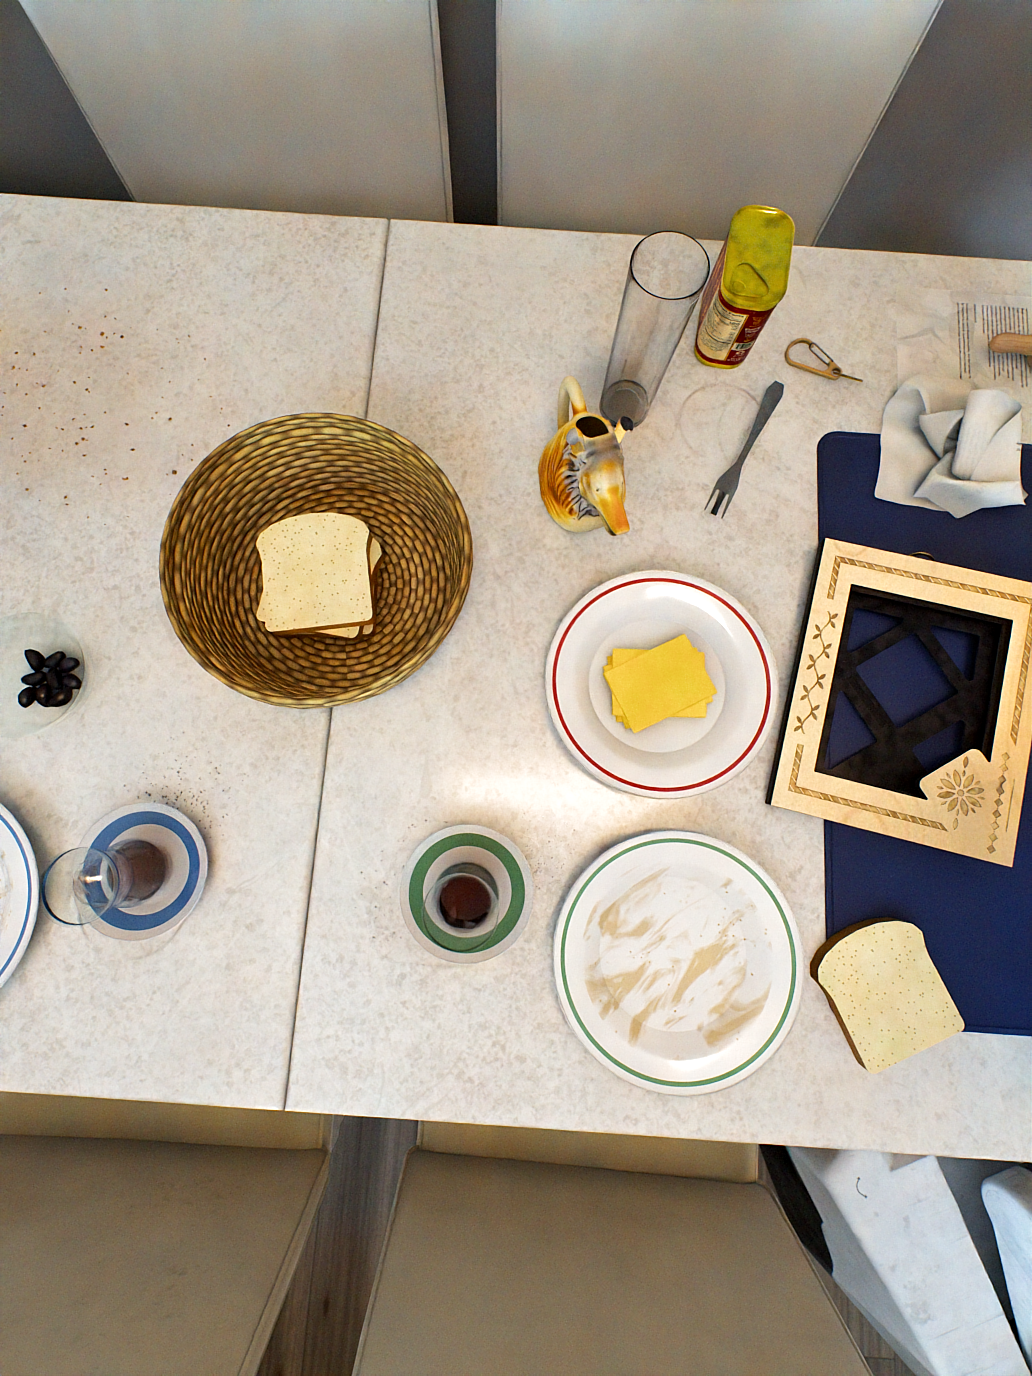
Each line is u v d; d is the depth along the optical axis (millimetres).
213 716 512
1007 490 506
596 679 515
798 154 728
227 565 518
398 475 513
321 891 489
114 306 577
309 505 536
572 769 507
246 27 649
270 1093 464
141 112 731
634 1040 458
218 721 511
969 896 491
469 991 477
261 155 769
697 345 562
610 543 541
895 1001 465
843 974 468
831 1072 470
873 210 937
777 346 576
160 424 557
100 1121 726
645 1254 608
